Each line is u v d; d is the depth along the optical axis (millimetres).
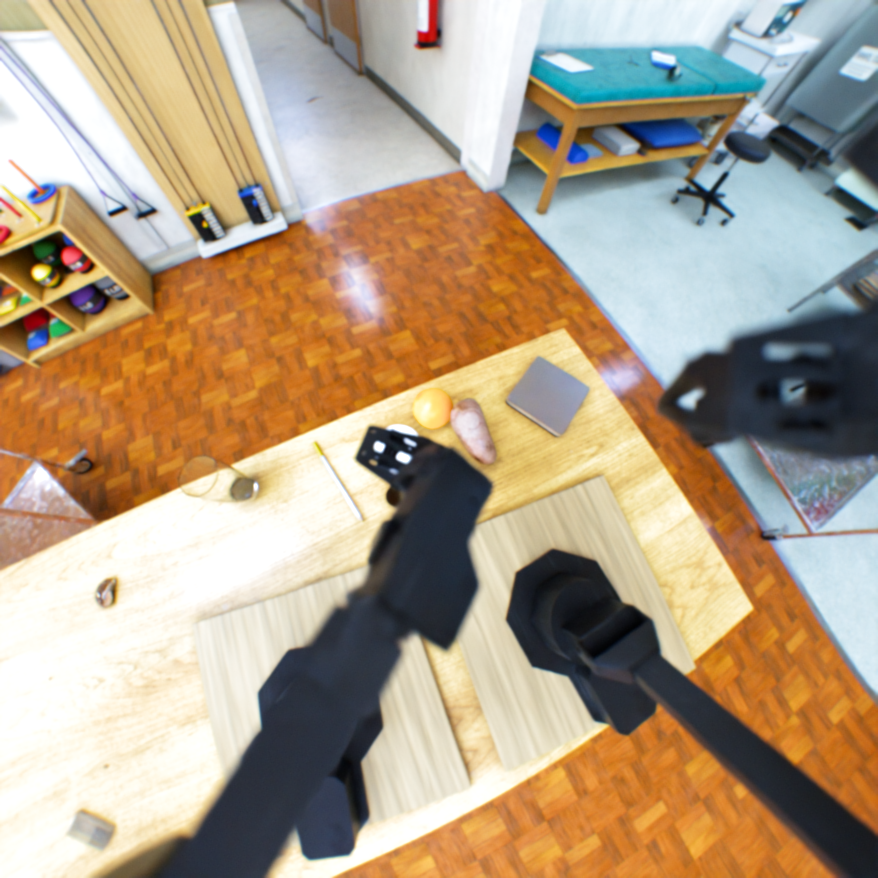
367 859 368
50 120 1015
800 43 1677
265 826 99
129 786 385
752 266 1929
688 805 910
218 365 1540
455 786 398
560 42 1562
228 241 1732
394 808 386
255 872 90
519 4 1179
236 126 1341
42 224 1057
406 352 1580
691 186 2162
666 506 566
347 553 530
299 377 1520
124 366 1536
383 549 189
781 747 966
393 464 303
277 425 1427
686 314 1728
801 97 2287
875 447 102
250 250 1847
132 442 1383
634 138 2024
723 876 833
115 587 494
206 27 995
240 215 1732
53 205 1107
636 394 1521
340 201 2023
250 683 441
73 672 438
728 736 215
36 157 1075
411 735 423
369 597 145
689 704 251
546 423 602
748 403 103
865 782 924
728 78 1571
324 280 1753
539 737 423
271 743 115
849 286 1492
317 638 139
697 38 1777
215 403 1463
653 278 1826
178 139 1271
